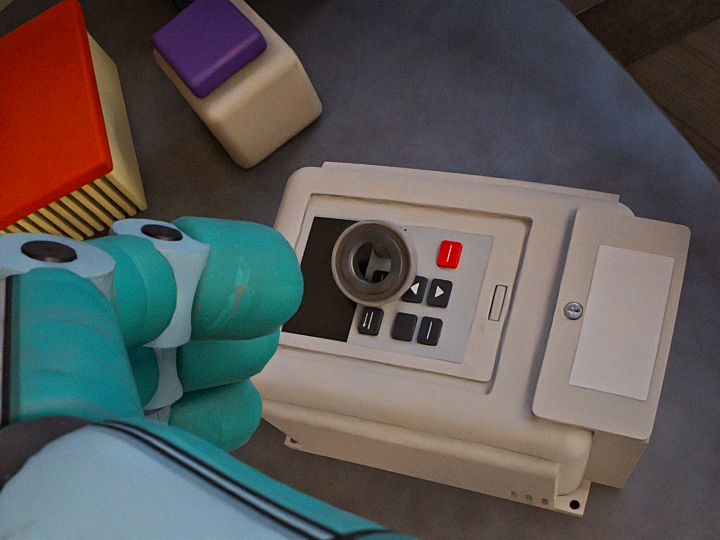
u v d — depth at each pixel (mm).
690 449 316
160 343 111
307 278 291
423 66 379
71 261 87
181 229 111
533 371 255
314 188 292
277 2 418
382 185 282
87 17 473
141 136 443
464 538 351
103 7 469
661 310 236
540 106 354
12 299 76
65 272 82
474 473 300
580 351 246
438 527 356
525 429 255
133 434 51
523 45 359
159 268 100
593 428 242
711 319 317
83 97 385
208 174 422
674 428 320
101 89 418
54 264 86
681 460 318
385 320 277
